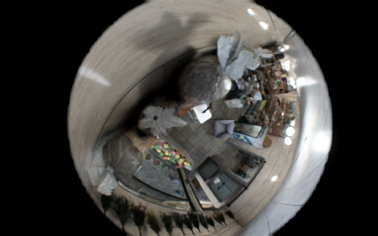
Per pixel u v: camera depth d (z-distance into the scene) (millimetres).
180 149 2245
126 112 261
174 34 95
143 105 407
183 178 1846
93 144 96
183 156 1996
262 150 2201
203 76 219
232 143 3477
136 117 470
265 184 1296
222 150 3837
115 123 219
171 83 481
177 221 381
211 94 252
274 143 1993
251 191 1424
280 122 1992
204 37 162
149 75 197
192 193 1374
